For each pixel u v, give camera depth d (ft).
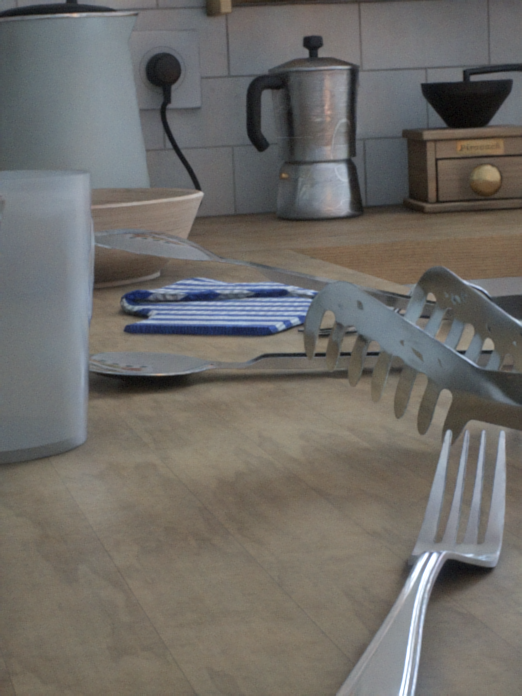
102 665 1.423
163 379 2.751
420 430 2.208
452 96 6.077
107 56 5.429
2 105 5.457
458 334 2.364
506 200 6.072
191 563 1.717
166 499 1.991
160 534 1.835
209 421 2.446
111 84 5.437
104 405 2.609
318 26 6.395
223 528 1.848
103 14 5.418
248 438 2.316
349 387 2.669
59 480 2.114
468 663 1.387
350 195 5.999
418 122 6.529
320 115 5.919
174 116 6.315
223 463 2.168
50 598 1.619
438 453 2.170
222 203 6.397
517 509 1.873
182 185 6.354
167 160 6.330
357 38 6.434
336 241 5.144
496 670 1.368
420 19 6.480
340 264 5.018
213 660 1.423
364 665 1.342
